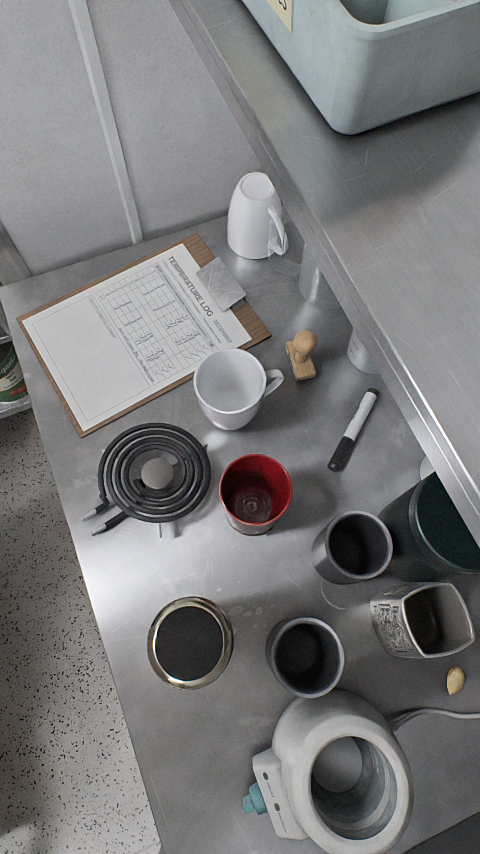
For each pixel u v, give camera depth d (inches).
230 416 24.30
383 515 24.86
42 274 31.44
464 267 11.93
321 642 23.58
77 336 29.76
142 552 25.59
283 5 12.93
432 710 23.08
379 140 13.32
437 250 12.09
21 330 30.01
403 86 12.42
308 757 18.26
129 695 23.32
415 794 22.17
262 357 29.65
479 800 22.14
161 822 21.66
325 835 17.46
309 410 28.51
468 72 12.97
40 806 51.18
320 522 26.28
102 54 23.89
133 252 32.15
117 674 23.62
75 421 27.91
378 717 20.10
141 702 23.23
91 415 28.01
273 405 28.58
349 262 11.93
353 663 23.95
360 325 12.20
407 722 23.13
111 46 23.74
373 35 10.70
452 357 11.07
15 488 62.58
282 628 20.51
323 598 24.96
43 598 58.11
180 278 31.33
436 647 22.89
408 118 13.62
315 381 29.16
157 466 25.83
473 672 23.91
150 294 30.88
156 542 25.78
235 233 30.72
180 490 26.76
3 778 51.96
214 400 28.14
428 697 23.51
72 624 57.18
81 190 29.92
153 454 27.44
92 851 49.96
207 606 18.23
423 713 22.98
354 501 26.71
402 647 21.64
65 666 55.67
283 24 13.33
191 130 29.29
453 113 13.71
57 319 30.14
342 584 24.23
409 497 21.23
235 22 14.88
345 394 28.90
